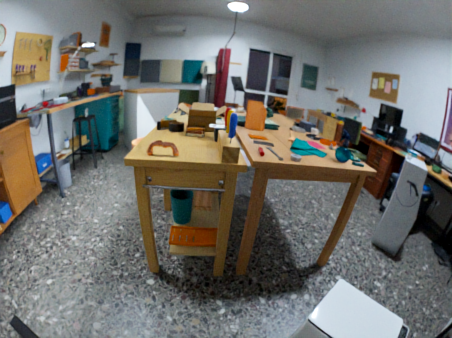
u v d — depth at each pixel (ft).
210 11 11.816
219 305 3.233
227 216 3.242
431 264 3.604
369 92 10.431
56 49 5.325
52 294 2.420
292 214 6.213
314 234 5.346
